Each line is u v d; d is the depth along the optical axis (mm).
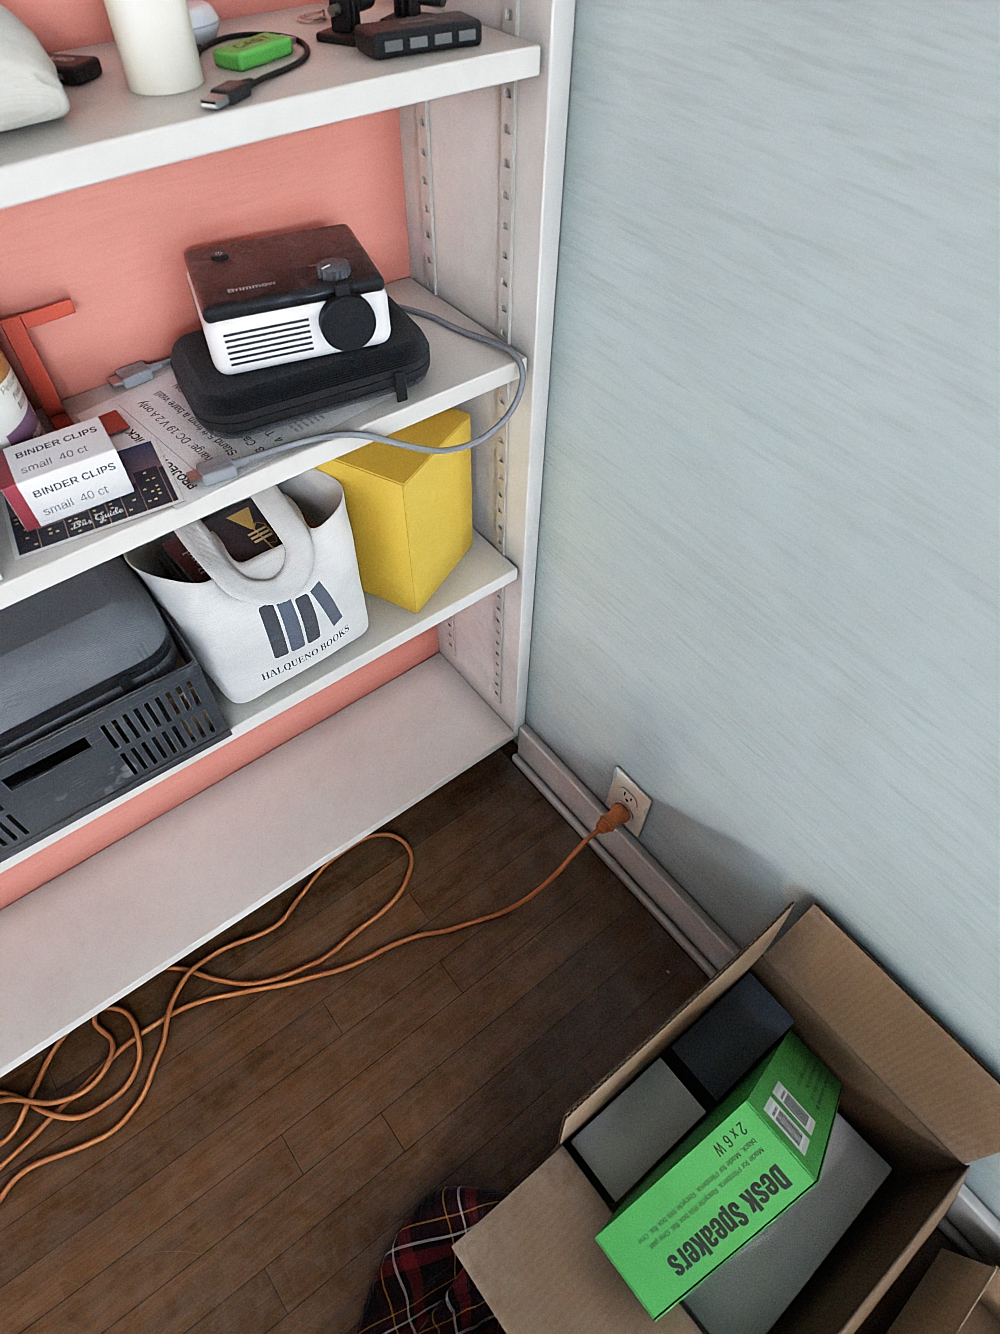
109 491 596
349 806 1179
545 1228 758
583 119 576
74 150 410
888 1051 823
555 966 1121
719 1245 675
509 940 1143
